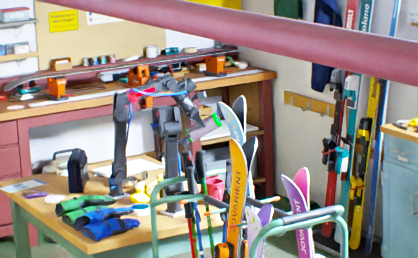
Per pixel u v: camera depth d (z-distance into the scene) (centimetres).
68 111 633.3
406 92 585.5
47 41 675.8
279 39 73.5
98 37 693.3
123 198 469.3
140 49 710.4
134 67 653.0
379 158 585.3
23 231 503.0
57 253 624.0
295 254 606.6
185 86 466.8
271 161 713.6
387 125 543.2
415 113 581.4
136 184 459.7
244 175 371.9
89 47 691.4
